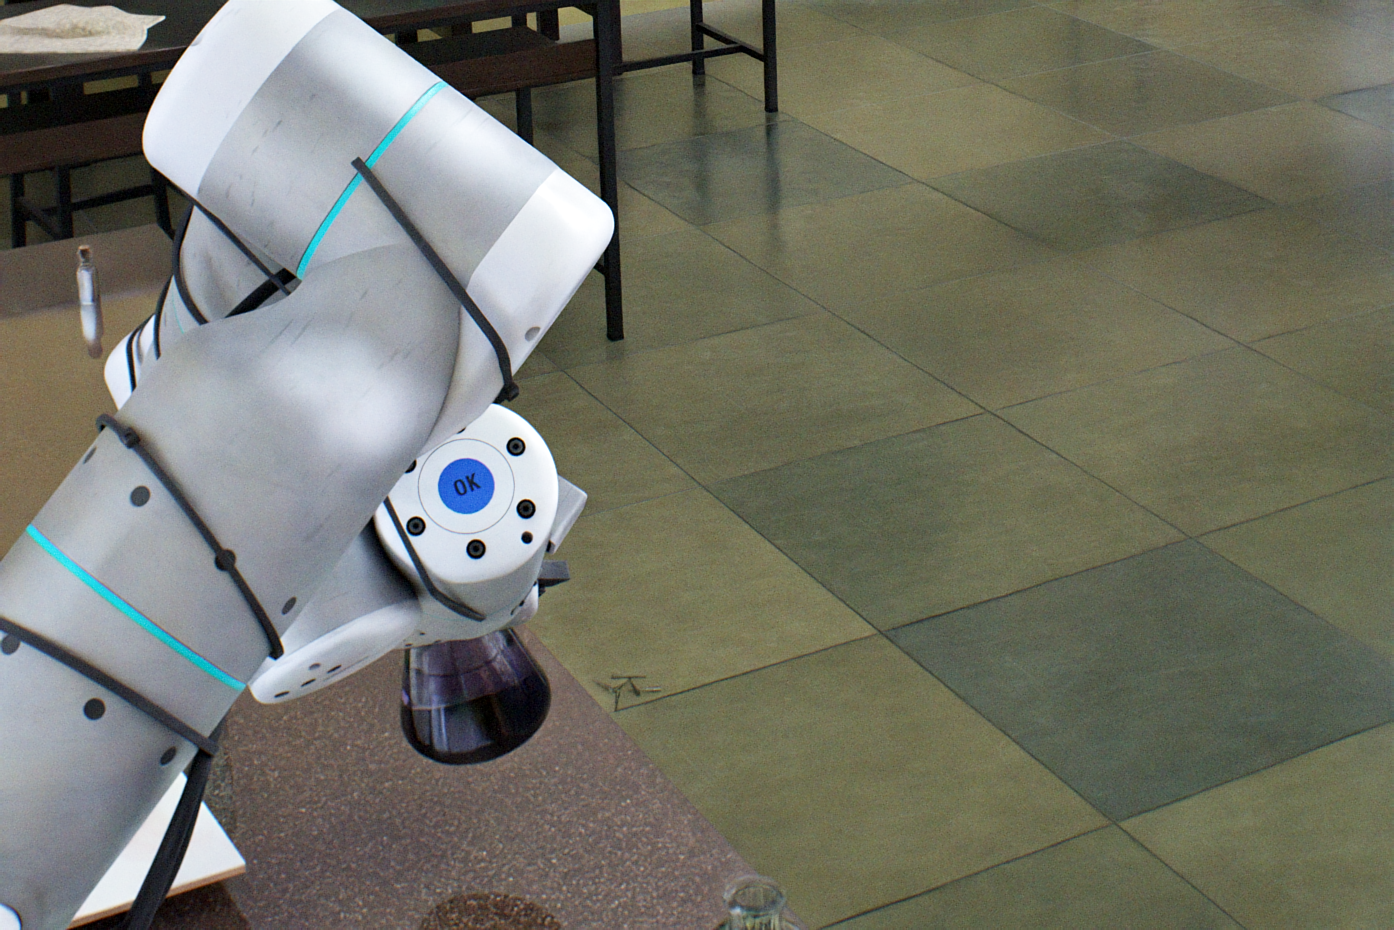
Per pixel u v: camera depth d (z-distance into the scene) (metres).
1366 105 6.245
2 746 0.858
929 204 5.613
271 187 0.953
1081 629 3.684
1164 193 5.633
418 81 0.978
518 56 4.654
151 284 2.715
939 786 3.281
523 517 1.259
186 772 1.739
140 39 4.324
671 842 1.639
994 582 3.840
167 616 0.878
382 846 1.643
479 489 1.262
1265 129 6.078
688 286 5.153
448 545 1.249
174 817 0.887
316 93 0.953
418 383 0.938
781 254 5.324
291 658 1.237
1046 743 3.376
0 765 0.856
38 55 4.262
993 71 6.664
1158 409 4.462
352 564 1.260
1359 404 4.448
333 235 0.951
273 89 0.951
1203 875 3.058
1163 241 5.323
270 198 0.955
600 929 1.546
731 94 6.529
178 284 1.116
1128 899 3.015
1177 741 3.367
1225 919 2.966
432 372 0.942
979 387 4.588
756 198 5.694
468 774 1.729
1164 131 6.090
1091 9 7.274
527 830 1.658
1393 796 3.211
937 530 4.022
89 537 0.886
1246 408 4.451
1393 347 4.701
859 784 3.293
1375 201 5.527
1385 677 3.510
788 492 4.180
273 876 1.611
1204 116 6.201
